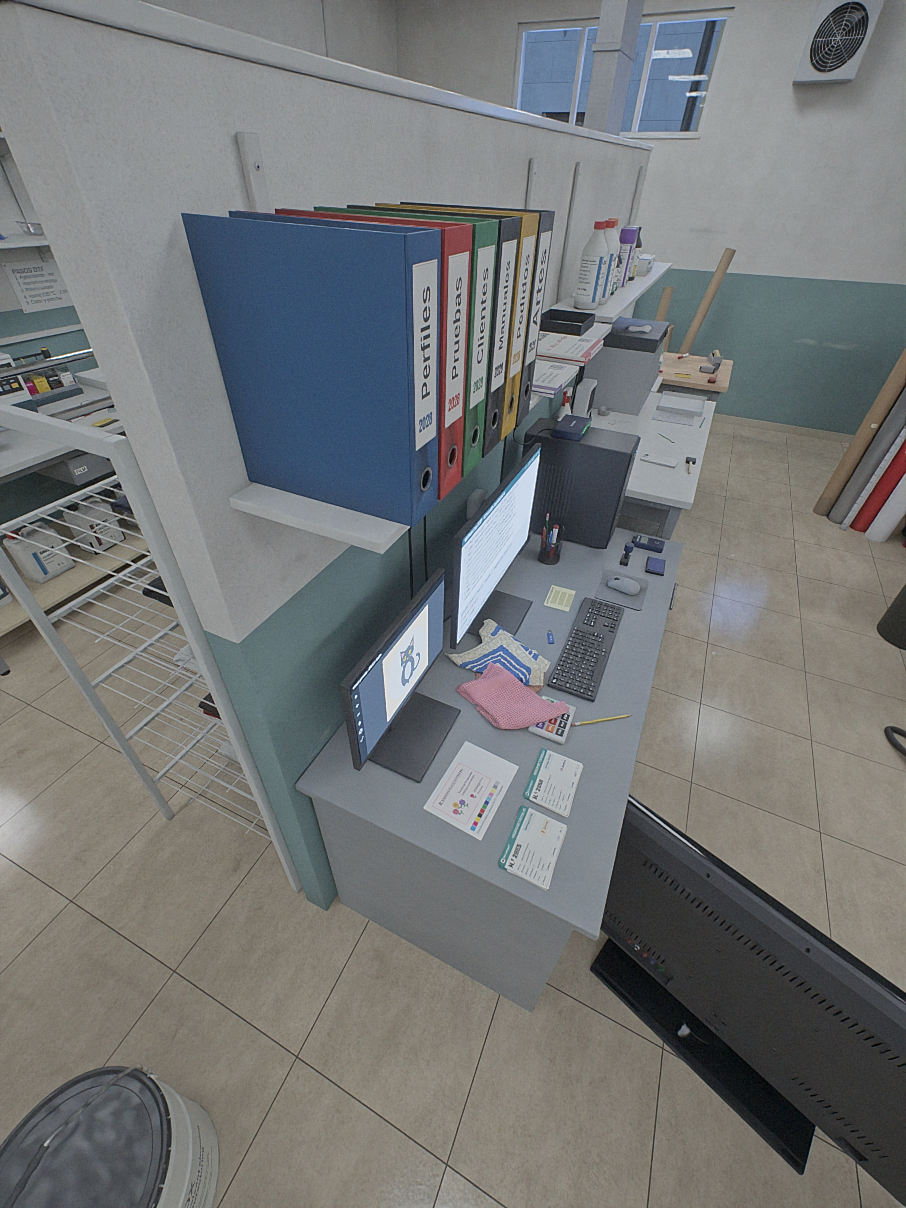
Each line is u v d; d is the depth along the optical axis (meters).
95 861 1.778
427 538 1.504
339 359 0.593
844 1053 1.070
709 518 3.688
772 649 2.670
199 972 1.544
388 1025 1.460
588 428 1.896
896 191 3.837
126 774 2.028
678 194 4.327
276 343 0.617
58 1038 1.429
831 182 3.941
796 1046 1.165
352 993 1.513
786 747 2.211
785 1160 1.290
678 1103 1.362
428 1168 1.262
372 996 1.509
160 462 0.681
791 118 3.847
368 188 0.845
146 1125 1.026
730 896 1.120
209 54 0.564
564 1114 1.338
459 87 4.540
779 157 3.978
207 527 0.745
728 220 4.290
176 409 0.646
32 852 1.798
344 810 1.166
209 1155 1.209
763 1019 1.202
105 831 1.857
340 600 1.152
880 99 3.638
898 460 3.285
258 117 0.635
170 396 0.634
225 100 0.593
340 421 0.643
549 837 1.123
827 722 2.320
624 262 2.147
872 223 3.972
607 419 2.638
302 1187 1.236
